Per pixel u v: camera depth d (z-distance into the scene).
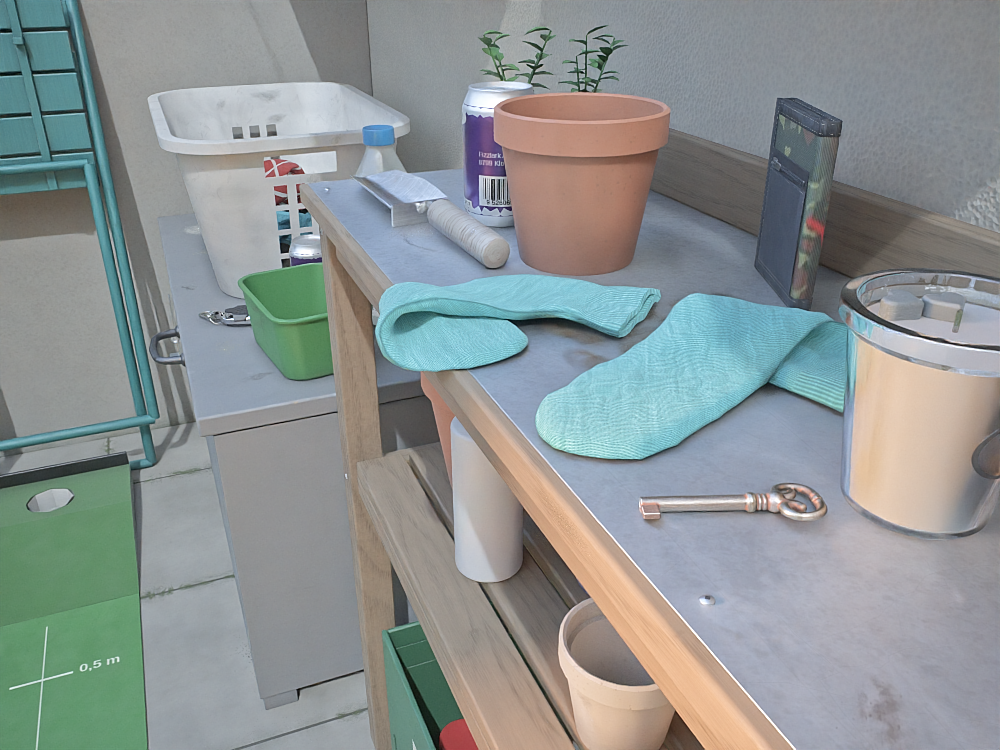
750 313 0.508
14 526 1.655
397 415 1.176
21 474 1.772
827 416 0.453
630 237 0.647
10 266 1.810
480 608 0.788
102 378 1.981
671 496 0.376
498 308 0.543
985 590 0.330
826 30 0.664
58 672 1.377
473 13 1.316
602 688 0.589
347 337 0.944
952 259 0.555
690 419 0.434
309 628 1.271
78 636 1.449
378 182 0.865
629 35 0.923
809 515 0.361
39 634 1.454
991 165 0.555
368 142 1.216
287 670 1.289
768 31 0.724
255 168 1.291
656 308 0.588
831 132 0.527
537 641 0.750
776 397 0.472
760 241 0.646
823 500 0.372
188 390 2.071
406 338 0.538
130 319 1.791
